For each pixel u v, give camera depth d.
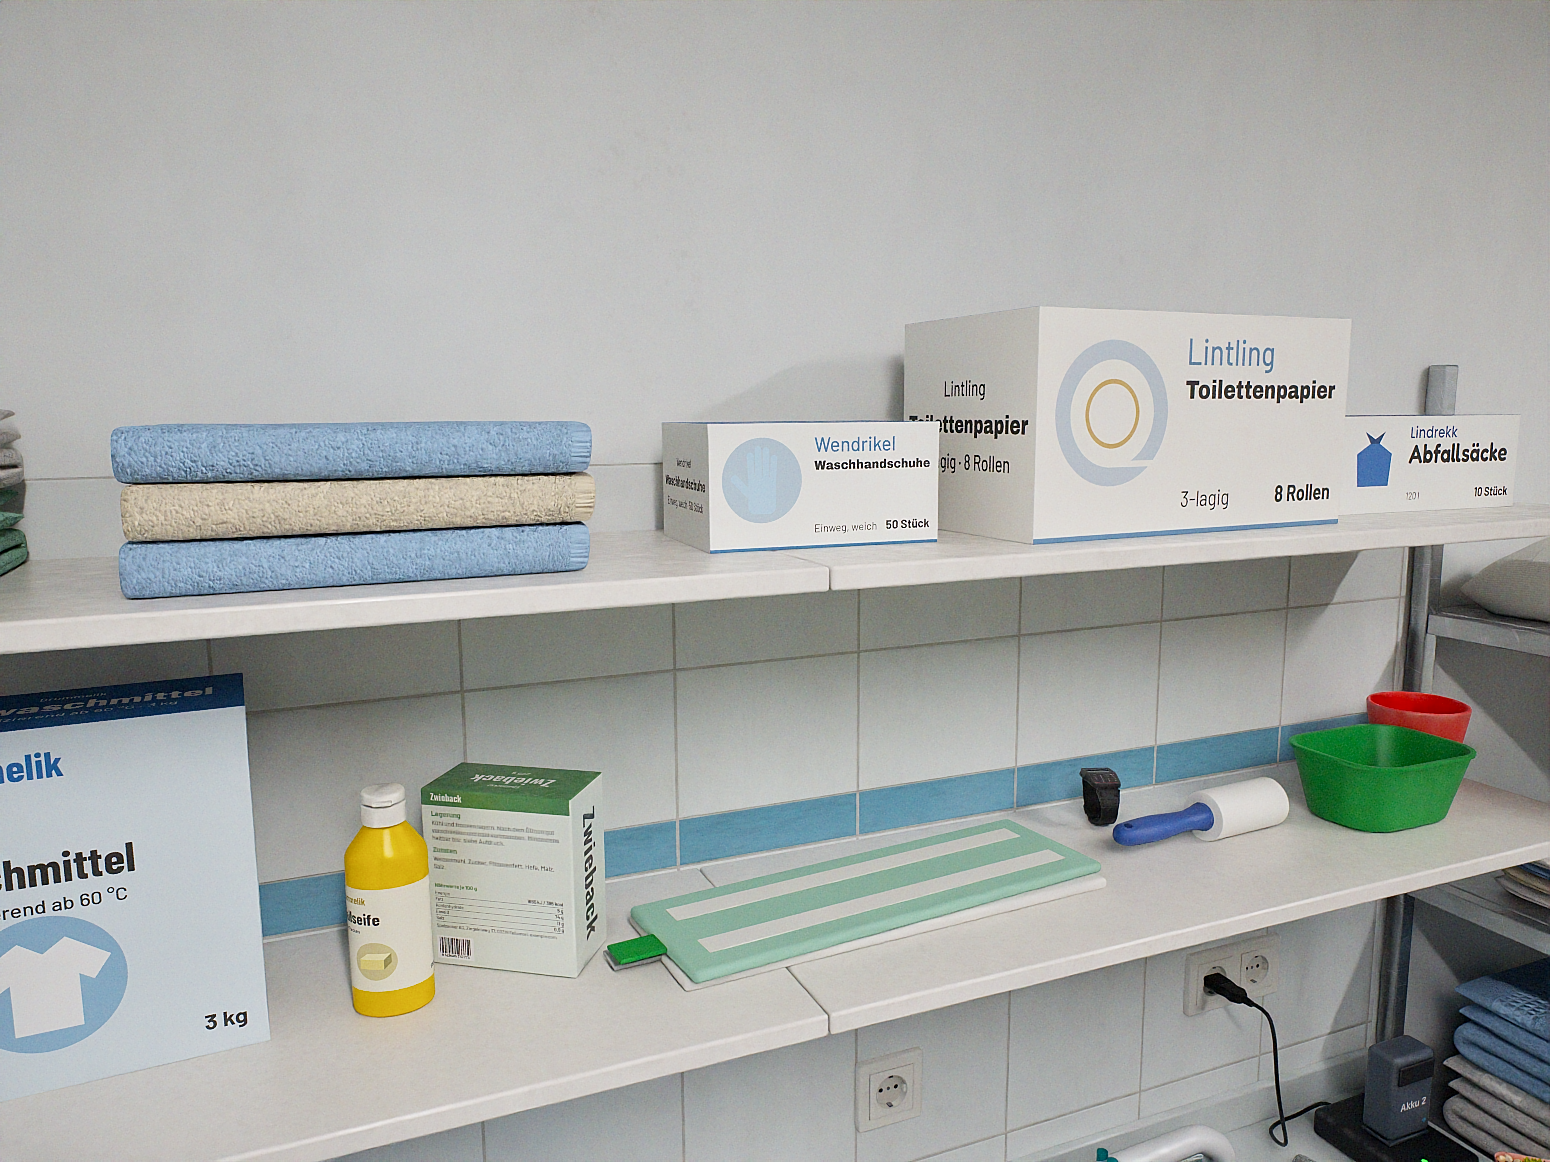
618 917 0.992
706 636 1.076
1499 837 1.163
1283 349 0.990
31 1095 0.738
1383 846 1.141
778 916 0.944
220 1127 0.704
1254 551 0.935
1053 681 1.248
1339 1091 1.510
